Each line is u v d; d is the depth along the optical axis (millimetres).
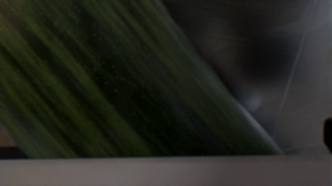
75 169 85
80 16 104
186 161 84
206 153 110
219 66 149
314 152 156
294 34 145
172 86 109
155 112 108
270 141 125
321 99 151
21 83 107
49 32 103
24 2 102
